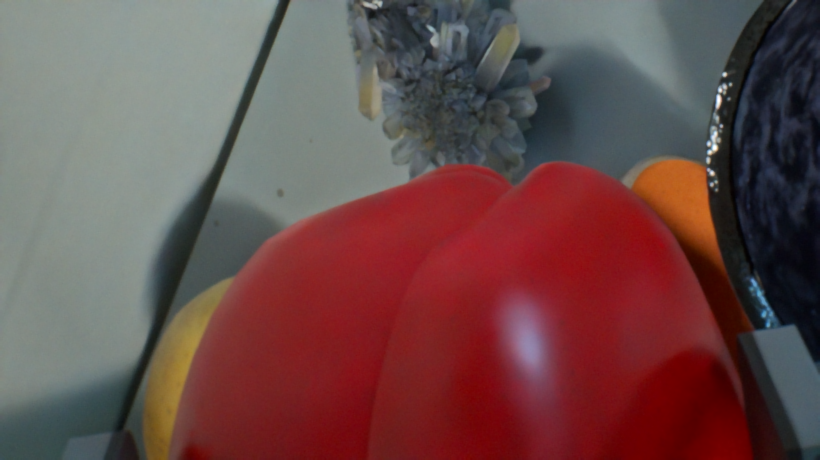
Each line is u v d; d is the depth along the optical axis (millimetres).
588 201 244
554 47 601
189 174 688
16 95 594
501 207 241
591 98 596
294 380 232
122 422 740
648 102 586
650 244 244
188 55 651
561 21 599
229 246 676
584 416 226
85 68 613
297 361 233
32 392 683
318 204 654
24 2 574
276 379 233
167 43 638
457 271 230
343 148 647
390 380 229
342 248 238
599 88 594
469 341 226
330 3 643
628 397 231
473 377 225
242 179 670
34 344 669
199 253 684
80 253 662
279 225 664
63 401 701
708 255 575
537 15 603
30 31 583
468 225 240
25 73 591
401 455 226
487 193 248
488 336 226
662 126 585
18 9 574
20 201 622
